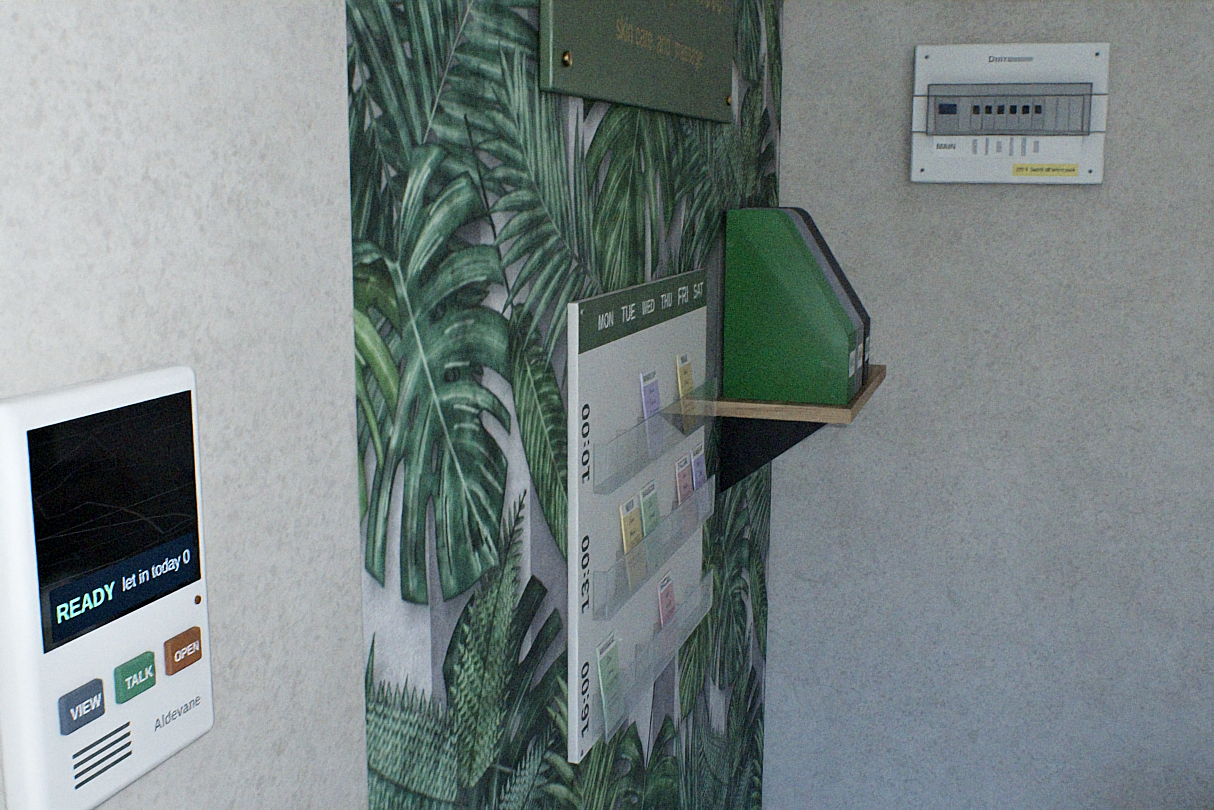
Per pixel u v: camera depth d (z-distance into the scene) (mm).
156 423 631
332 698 863
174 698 658
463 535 1053
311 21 789
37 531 557
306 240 799
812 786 2430
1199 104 2040
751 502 2192
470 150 1022
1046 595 2239
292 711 815
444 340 997
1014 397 2202
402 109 908
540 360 1197
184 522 657
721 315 1895
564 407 1267
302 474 811
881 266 2235
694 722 1883
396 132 902
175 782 702
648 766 1650
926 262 2210
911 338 2239
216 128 704
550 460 1238
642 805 1633
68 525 575
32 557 556
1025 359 2186
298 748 824
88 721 591
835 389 1837
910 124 2181
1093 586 2212
